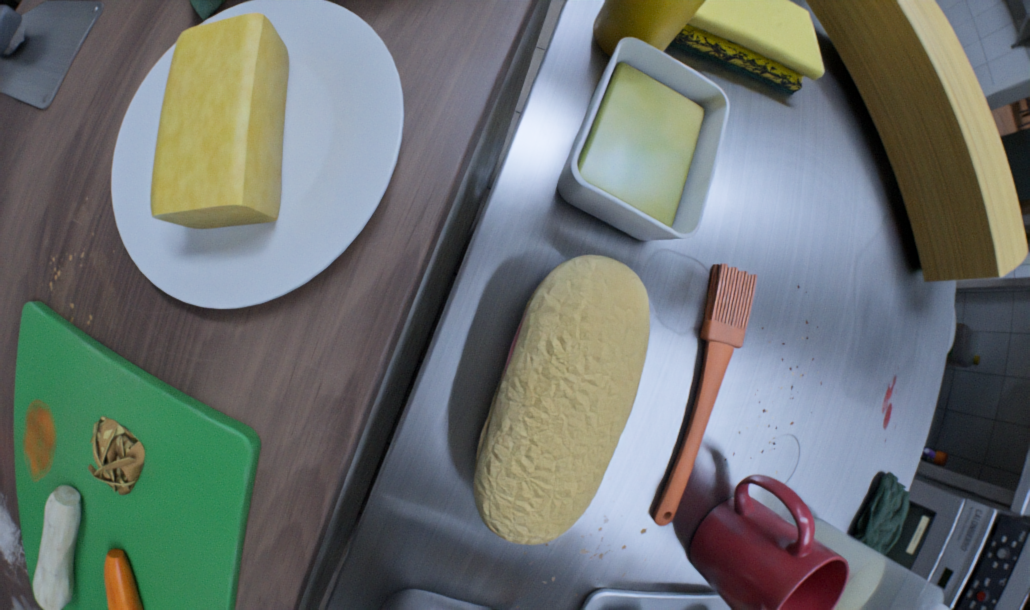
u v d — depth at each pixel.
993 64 0.605
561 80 0.240
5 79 0.200
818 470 0.217
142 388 0.172
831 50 0.247
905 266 0.230
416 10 0.202
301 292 0.189
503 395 0.190
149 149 0.184
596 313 0.174
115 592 0.140
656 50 0.190
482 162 0.374
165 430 0.170
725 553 0.177
